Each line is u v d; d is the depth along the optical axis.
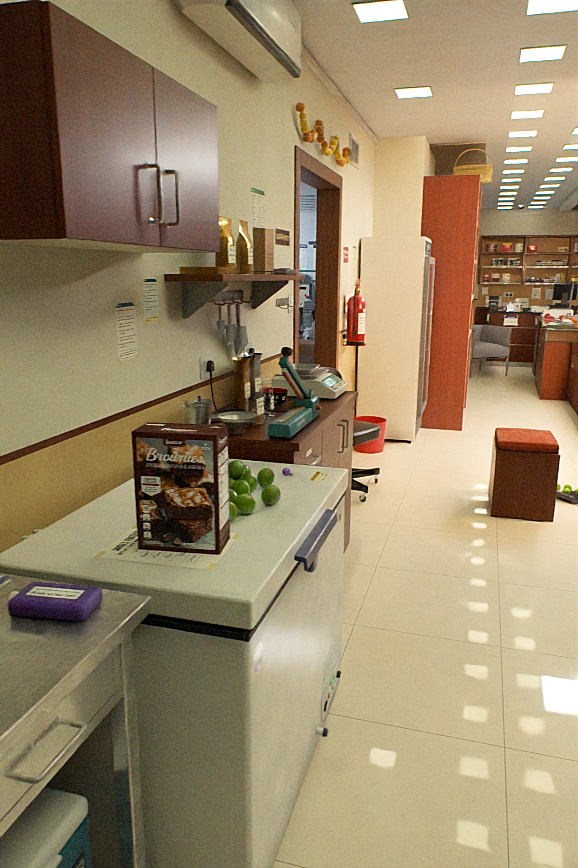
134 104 1.494
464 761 2.024
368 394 5.824
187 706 1.382
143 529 1.500
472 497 4.441
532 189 9.405
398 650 2.621
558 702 2.307
